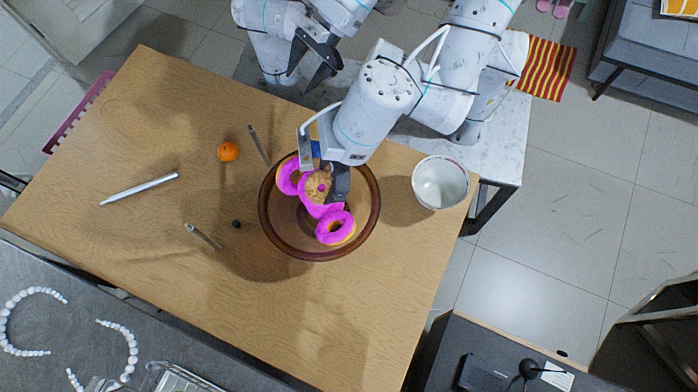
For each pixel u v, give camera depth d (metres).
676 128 2.082
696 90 1.840
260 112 1.277
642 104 2.137
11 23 2.426
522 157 1.372
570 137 2.075
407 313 1.050
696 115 2.004
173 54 2.318
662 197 1.949
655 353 1.650
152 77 1.334
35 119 2.180
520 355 1.248
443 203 1.108
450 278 1.832
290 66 1.004
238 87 1.313
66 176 1.211
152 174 1.207
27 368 0.983
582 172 2.004
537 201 1.955
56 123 2.168
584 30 2.320
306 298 1.069
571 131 2.088
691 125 2.086
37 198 1.187
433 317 1.773
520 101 1.451
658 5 1.802
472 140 1.380
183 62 1.354
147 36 2.369
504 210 1.942
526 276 1.828
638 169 2.004
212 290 1.081
